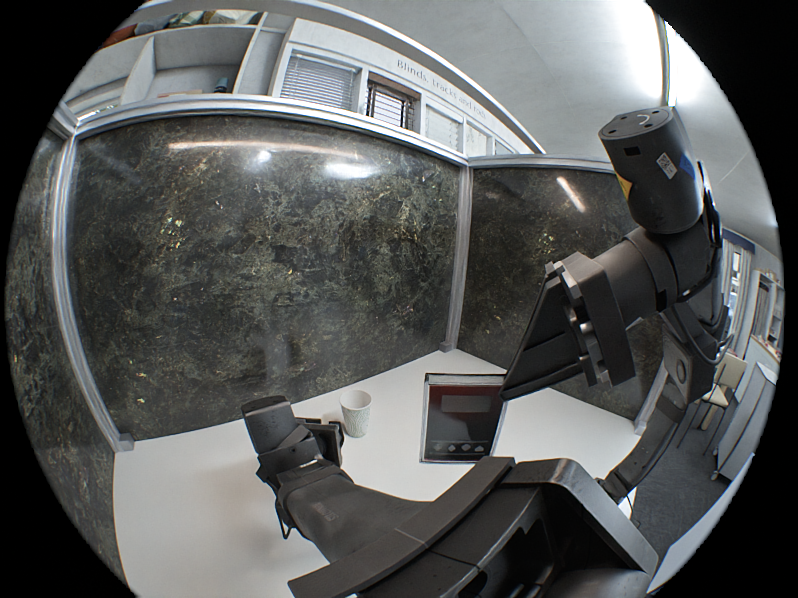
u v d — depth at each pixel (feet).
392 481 1.504
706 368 0.220
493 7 1.609
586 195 1.981
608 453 1.433
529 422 2.072
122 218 0.912
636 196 0.282
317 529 0.278
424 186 2.675
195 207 1.312
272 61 2.505
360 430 1.892
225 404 1.766
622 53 1.199
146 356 1.229
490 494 0.216
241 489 1.192
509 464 0.248
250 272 1.734
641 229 0.345
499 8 1.592
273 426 0.772
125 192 0.870
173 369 1.409
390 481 1.503
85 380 0.710
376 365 2.865
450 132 5.159
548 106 4.424
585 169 1.881
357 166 2.087
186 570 0.384
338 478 0.516
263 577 0.607
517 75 3.516
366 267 2.451
